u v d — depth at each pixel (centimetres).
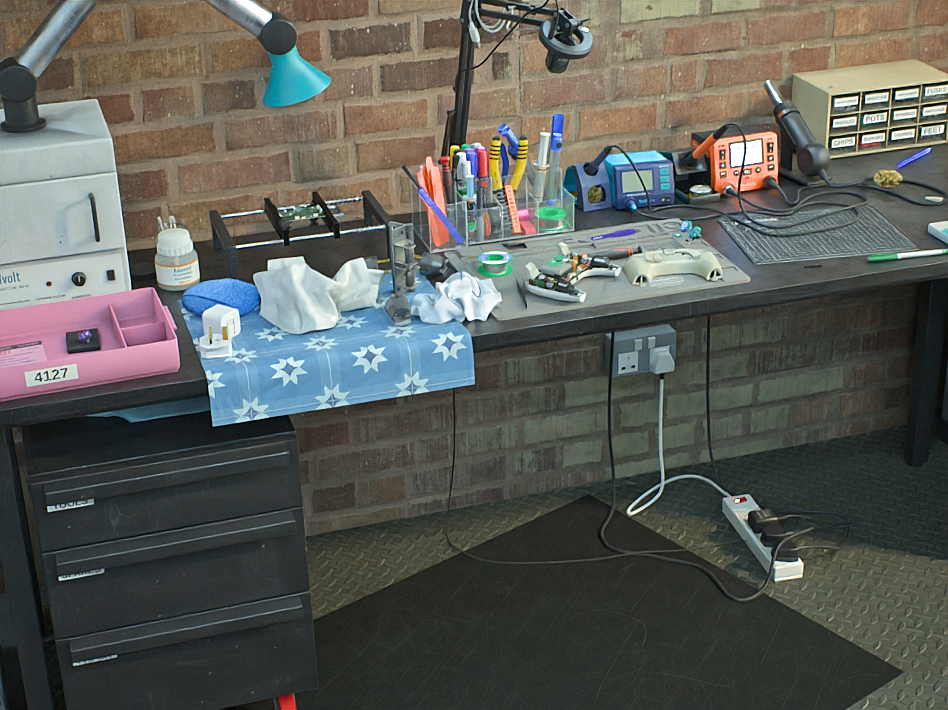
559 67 266.8
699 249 277.6
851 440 373.7
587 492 355.9
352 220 316.2
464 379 256.3
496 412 344.3
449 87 310.9
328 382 249.3
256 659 272.0
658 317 263.6
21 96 258.4
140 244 305.2
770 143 307.7
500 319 259.5
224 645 268.9
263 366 246.1
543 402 346.9
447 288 260.4
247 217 309.5
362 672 299.2
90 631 260.1
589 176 302.3
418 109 310.8
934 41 339.1
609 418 346.9
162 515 255.3
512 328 256.7
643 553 332.0
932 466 361.9
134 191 300.5
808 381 365.8
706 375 350.3
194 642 266.9
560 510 349.2
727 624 309.7
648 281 270.1
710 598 317.7
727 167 306.5
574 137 323.4
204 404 267.0
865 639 304.3
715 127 332.1
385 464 341.2
